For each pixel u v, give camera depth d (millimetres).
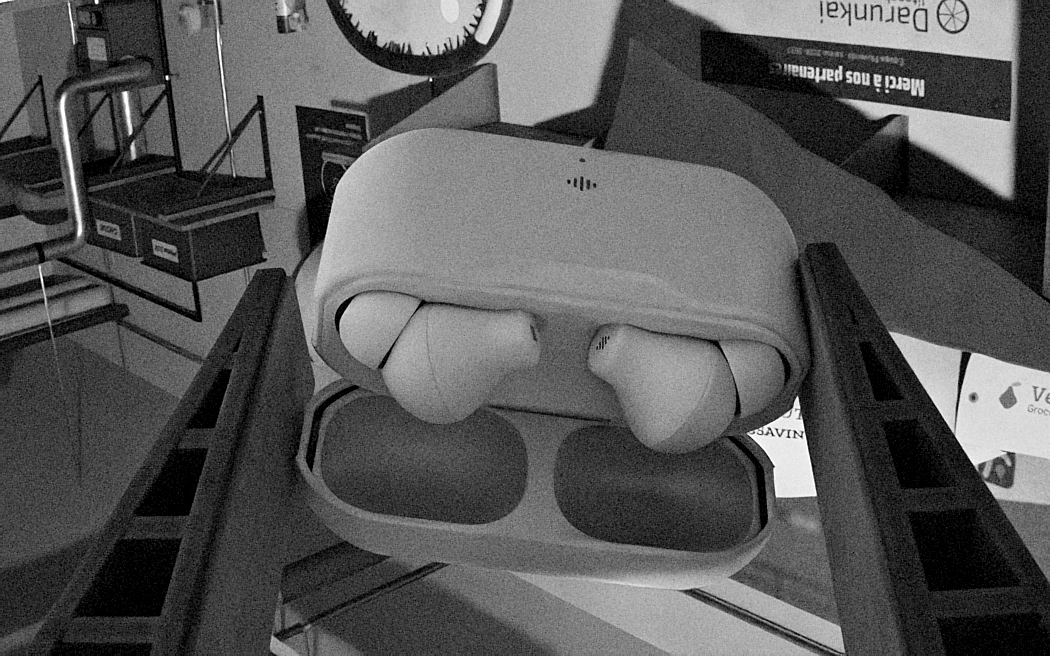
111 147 5986
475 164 178
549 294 166
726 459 189
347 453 188
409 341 165
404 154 178
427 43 1902
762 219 180
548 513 176
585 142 3565
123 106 5520
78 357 6744
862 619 143
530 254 168
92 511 5098
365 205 173
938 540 141
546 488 179
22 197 5893
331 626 4241
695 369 167
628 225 175
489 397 180
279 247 5061
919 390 154
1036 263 2401
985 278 2231
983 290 2239
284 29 4443
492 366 168
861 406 152
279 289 181
